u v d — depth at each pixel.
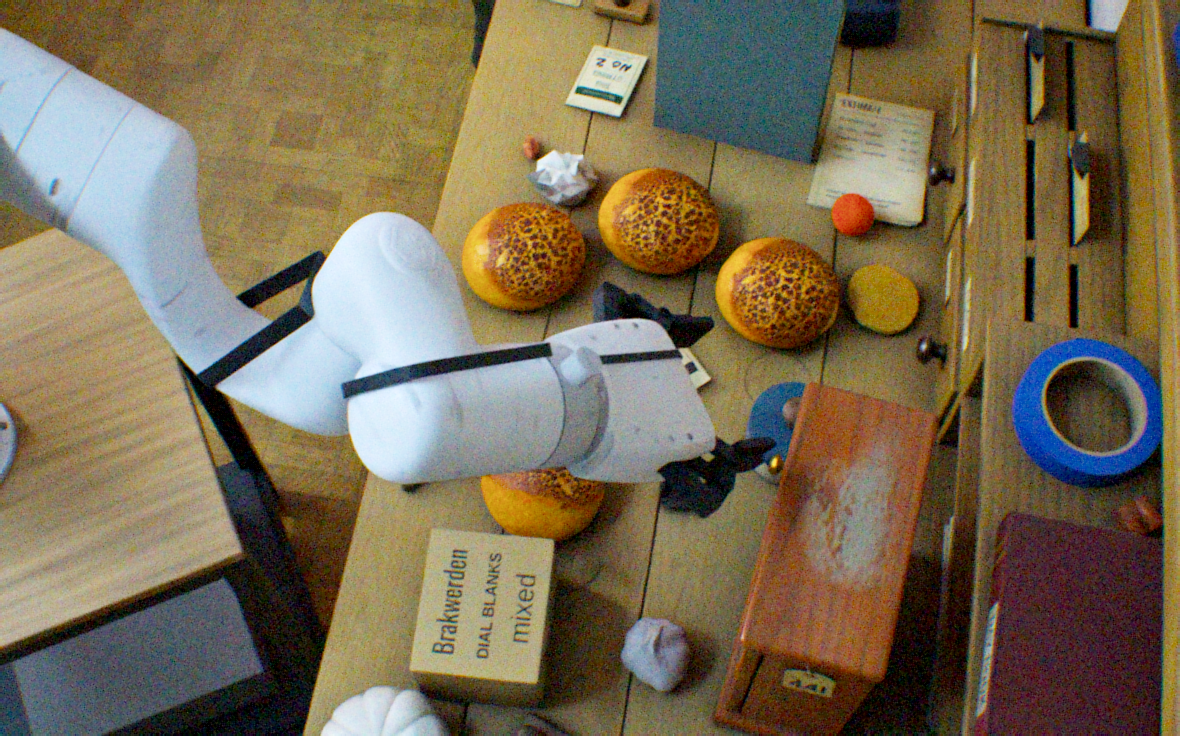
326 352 0.776
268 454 2.065
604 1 1.475
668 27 1.277
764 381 1.280
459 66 2.411
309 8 2.480
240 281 2.207
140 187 0.722
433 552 1.109
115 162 0.718
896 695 1.141
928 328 1.306
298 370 0.790
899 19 1.442
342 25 2.459
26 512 1.210
